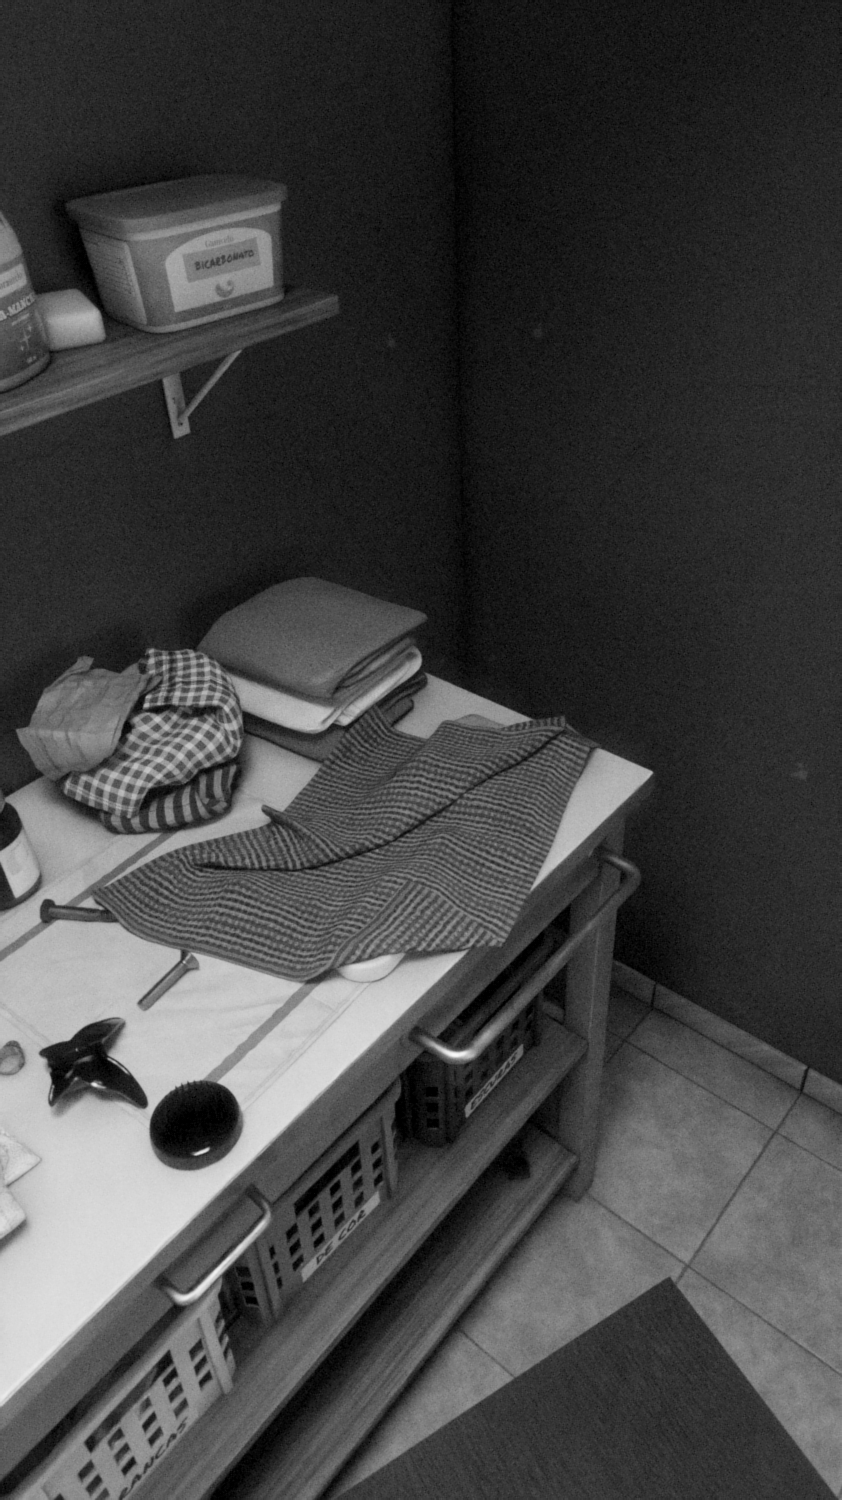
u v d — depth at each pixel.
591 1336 1.186
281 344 1.348
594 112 1.304
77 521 1.217
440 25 1.357
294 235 1.302
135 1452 1.078
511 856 1.135
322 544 1.540
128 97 1.085
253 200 1.044
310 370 1.400
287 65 1.210
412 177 1.413
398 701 1.359
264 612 1.336
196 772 1.192
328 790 1.247
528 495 1.658
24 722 1.263
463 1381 1.571
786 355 1.295
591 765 1.267
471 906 1.085
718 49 1.183
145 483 1.268
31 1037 0.990
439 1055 1.061
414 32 1.329
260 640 1.288
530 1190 1.651
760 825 1.682
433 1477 1.089
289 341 1.356
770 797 1.642
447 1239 1.596
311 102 1.252
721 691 1.603
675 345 1.380
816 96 1.144
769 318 1.286
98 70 1.053
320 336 1.392
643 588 1.602
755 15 1.145
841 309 1.229
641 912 1.970
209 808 1.178
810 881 1.673
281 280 1.116
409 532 1.682
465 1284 1.544
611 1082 1.950
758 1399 1.132
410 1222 1.319
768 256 1.253
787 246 1.234
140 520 1.282
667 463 1.472
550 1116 1.901
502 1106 1.439
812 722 1.526
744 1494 1.068
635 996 2.092
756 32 1.152
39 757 1.157
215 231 1.036
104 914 1.092
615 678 1.727
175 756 1.159
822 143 1.161
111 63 1.060
